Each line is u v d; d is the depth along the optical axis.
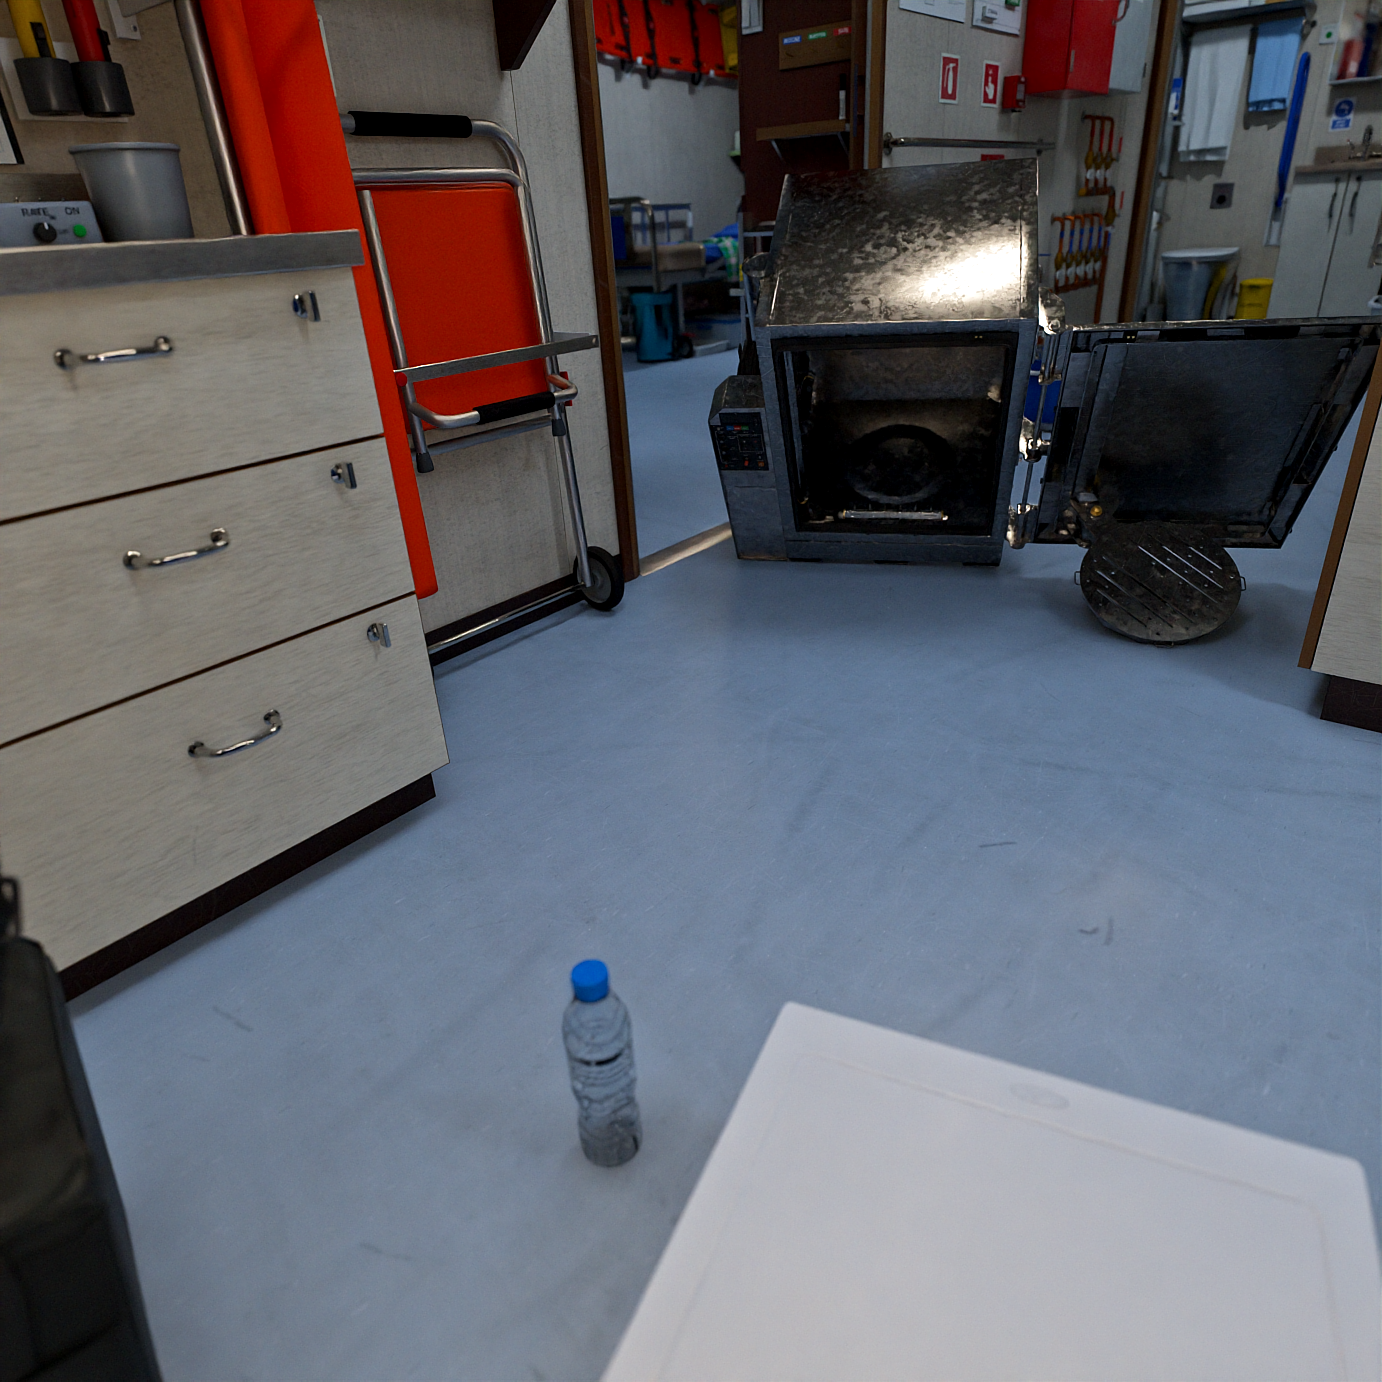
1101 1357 0.586
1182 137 5.542
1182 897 1.210
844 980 1.111
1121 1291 0.620
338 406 1.164
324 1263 0.839
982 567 2.322
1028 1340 0.597
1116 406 1.874
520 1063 1.027
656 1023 1.068
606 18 5.936
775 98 3.014
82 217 1.153
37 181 1.246
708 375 5.281
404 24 1.596
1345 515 1.457
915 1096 0.764
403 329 1.648
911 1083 0.774
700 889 1.275
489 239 1.748
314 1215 0.880
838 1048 0.809
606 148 6.290
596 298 2.070
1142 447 1.951
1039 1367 0.583
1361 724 1.552
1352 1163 0.690
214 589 1.101
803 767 1.538
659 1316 0.620
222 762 1.161
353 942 1.216
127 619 1.036
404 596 1.310
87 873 1.069
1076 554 2.370
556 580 2.180
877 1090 0.771
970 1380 0.578
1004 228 1.838
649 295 5.647
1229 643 1.867
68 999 1.146
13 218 1.102
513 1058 1.034
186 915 1.238
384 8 1.564
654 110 6.532
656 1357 0.598
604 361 2.125
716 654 1.949
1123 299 4.394
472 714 1.767
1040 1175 0.697
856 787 1.477
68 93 1.209
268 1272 0.834
